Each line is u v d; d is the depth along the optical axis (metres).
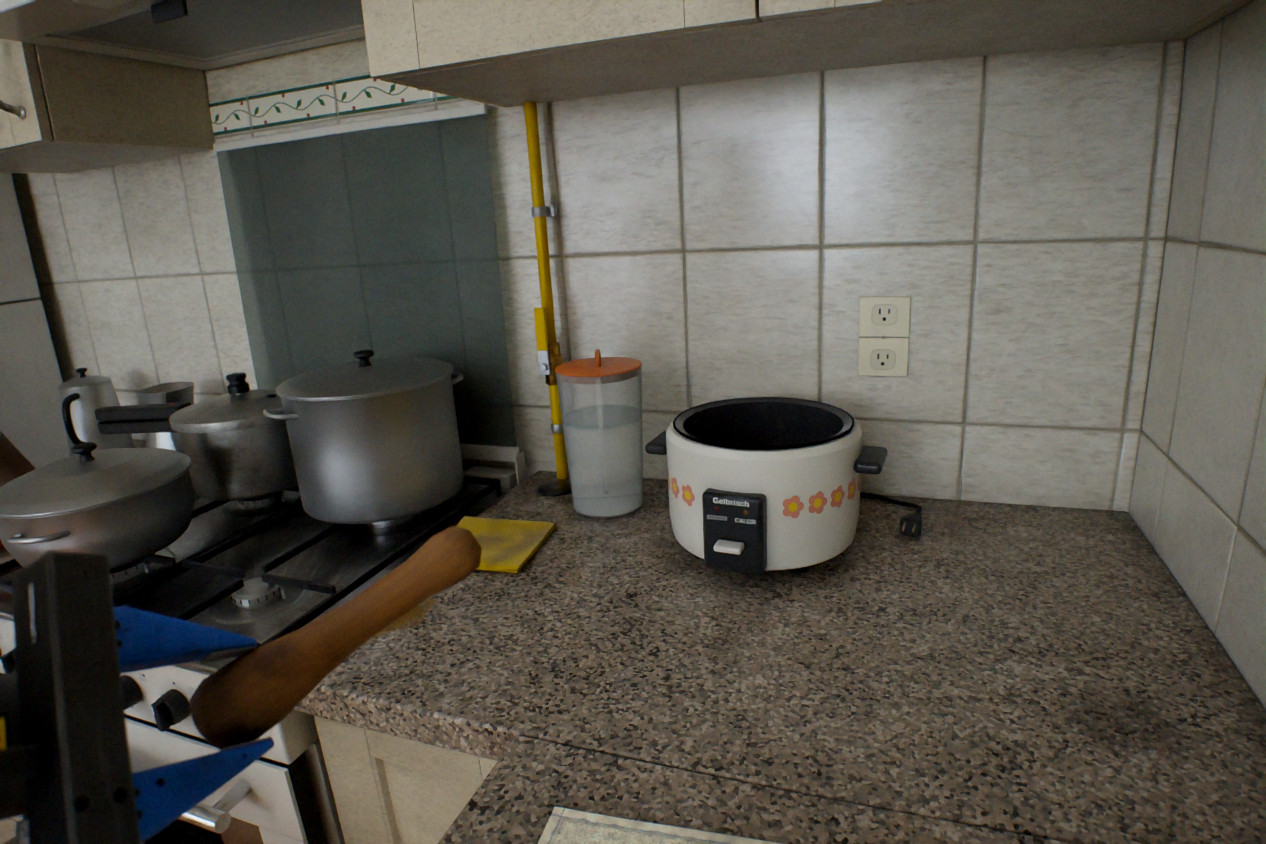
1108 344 0.919
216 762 0.349
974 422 1.004
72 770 0.255
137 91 1.162
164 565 1.011
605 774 0.563
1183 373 0.797
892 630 0.731
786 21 0.678
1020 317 0.946
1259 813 0.475
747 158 1.007
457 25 0.764
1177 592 0.758
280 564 0.937
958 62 0.887
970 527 0.949
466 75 0.843
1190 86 0.788
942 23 0.706
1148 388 0.910
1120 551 0.856
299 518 1.164
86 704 0.270
